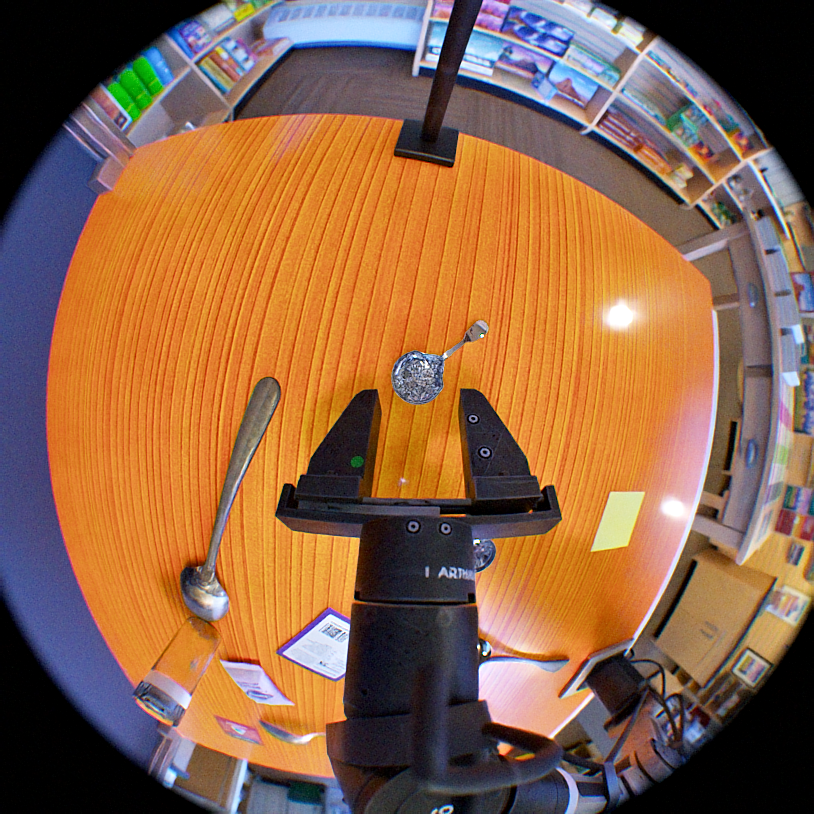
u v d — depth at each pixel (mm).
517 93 883
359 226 201
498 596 239
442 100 135
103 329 169
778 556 643
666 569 287
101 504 178
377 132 194
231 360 195
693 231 1203
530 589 244
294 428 205
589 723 996
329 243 199
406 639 76
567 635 263
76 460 169
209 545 196
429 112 152
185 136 159
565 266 226
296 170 188
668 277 249
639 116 756
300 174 189
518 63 722
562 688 282
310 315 201
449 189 207
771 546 757
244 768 554
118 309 171
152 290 177
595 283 232
